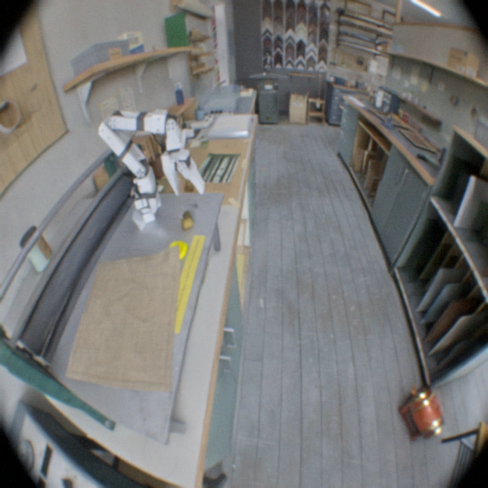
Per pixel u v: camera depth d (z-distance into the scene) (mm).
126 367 263
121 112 347
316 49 3560
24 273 408
